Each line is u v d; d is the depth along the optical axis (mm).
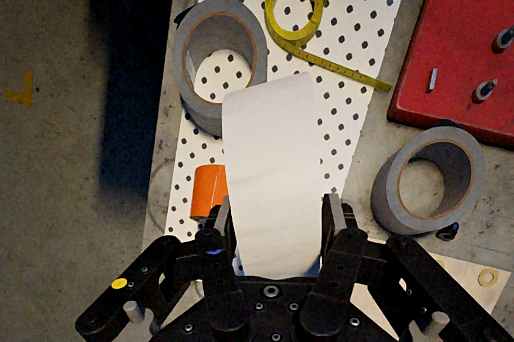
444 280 88
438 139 292
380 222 354
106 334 87
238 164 118
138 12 1041
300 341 75
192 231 379
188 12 279
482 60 304
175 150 355
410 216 313
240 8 275
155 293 106
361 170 344
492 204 342
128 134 1154
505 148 326
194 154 353
